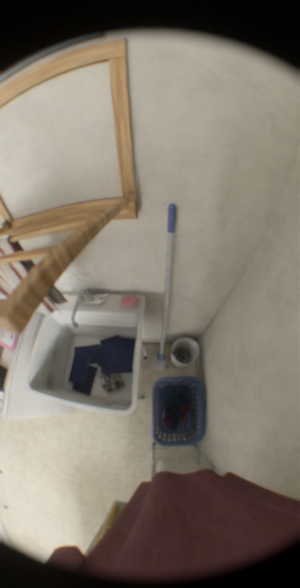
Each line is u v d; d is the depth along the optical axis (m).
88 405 0.559
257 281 0.559
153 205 0.453
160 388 1.298
